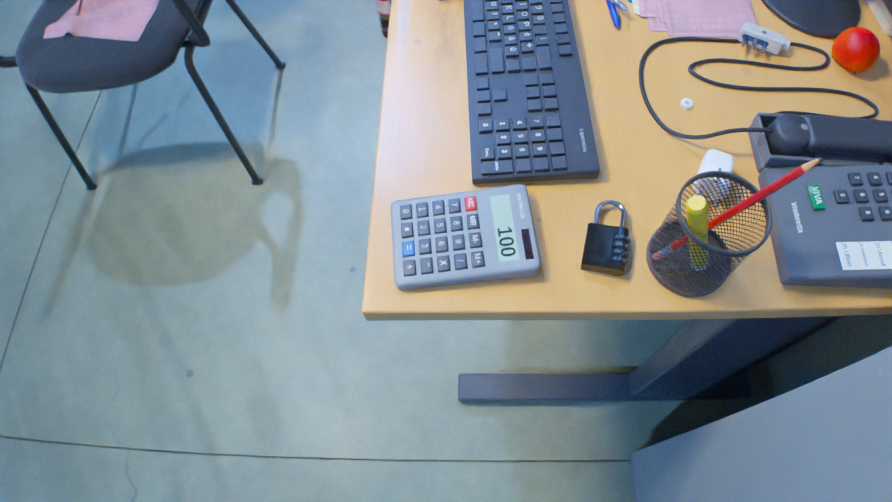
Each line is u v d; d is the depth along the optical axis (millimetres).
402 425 1180
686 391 1092
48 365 1271
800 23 658
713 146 584
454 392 1207
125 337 1298
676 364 888
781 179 420
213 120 1599
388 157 596
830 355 964
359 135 1546
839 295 500
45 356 1282
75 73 1103
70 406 1222
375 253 543
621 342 1241
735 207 452
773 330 718
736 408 1161
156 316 1320
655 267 509
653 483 913
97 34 1137
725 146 584
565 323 1268
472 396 1162
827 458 435
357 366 1243
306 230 1412
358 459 1159
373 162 1501
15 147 1605
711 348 797
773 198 526
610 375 1169
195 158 1538
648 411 1169
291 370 1245
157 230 1434
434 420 1181
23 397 1235
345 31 1744
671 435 1144
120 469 1154
